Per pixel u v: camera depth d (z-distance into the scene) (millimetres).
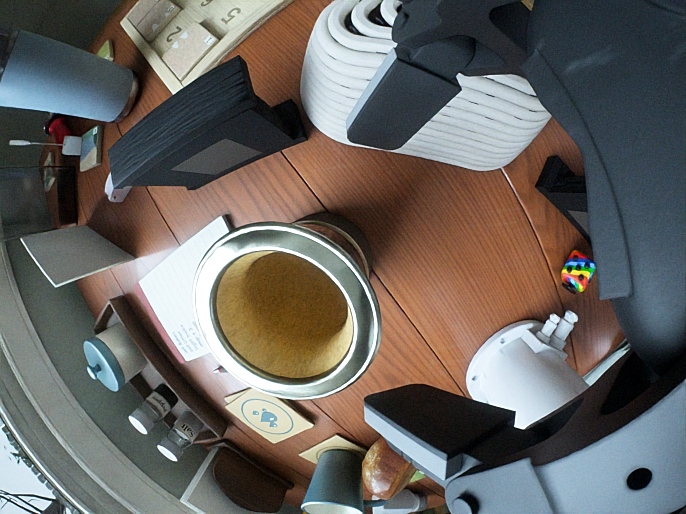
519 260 214
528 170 195
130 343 264
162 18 178
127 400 326
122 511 158
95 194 257
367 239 227
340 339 126
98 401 266
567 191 156
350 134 78
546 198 197
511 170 198
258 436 306
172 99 111
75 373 254
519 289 219
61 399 191
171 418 310
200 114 112
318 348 136
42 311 244
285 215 231
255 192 230
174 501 233
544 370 160
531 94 101
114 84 170
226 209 236
